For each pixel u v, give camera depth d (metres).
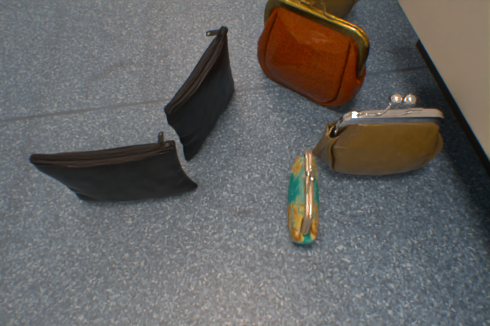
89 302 0.346
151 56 0.525
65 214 0.395
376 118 0.330
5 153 0.440
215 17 0.569
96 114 0.469
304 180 0.335
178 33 0.550
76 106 0.478
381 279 0.351
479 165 0.415
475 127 0.325
